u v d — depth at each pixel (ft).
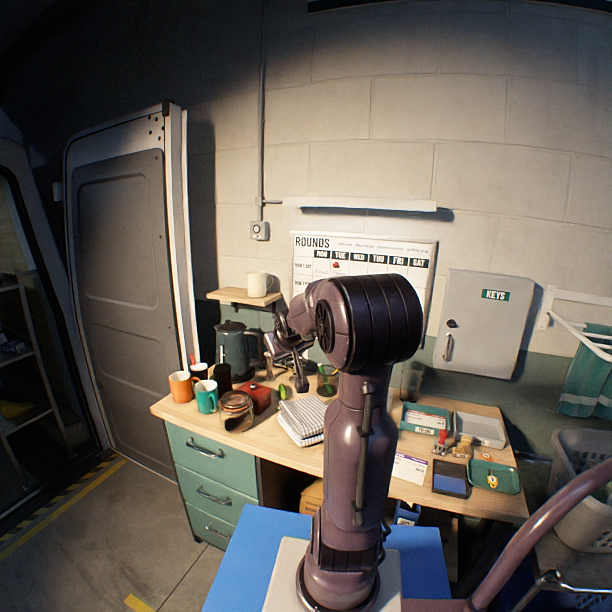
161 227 3.581
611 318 2.679
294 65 3.176
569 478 2.052
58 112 4.921
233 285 4.398
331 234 3.580
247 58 3.336
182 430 3.295
